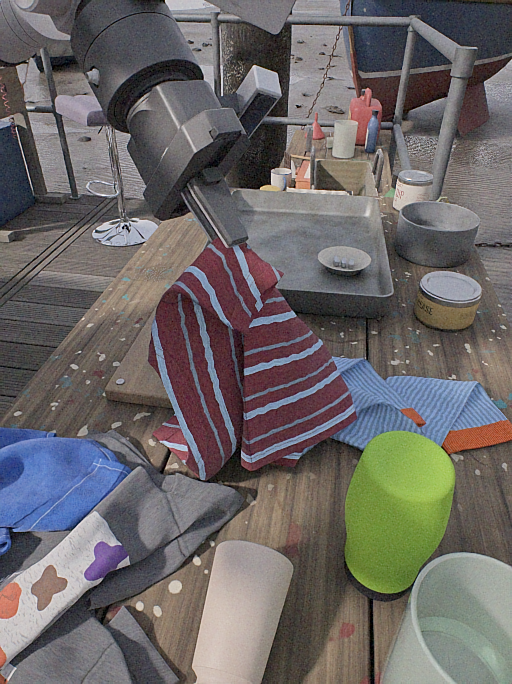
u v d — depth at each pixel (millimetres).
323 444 522
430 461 333
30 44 489
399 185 1026
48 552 413
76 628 367
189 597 391
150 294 768
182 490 452
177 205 442
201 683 312
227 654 315
